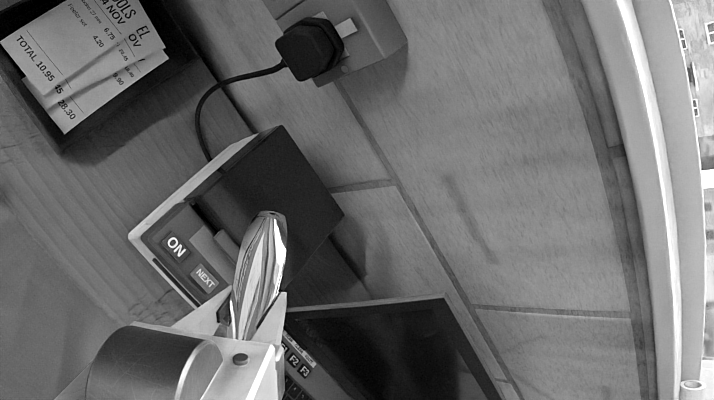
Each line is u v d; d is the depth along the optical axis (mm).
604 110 275
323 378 526
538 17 260
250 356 142
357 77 385
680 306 419
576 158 316
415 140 400
